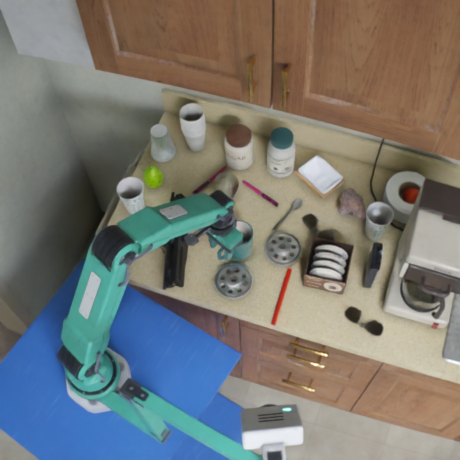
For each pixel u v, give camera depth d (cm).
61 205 257.3
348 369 193.2
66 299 175.9
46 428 158.0
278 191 189.9
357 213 179.2
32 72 205.8
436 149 129.7
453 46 104.3
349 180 189.7
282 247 180.7
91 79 211.0
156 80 146.7
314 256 171.9
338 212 184.6
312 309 170.6
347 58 118.0
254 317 171.1
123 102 216.3
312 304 171.3
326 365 195.6
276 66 127.7
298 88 131.0
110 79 207.3
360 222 182.3
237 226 177.6
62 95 226.0
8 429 158.4
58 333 171.0
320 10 110.8
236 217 186.8
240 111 194.1
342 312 169.3
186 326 169.0
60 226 261.9
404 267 144.9
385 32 108.3
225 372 161.8
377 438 236.6
